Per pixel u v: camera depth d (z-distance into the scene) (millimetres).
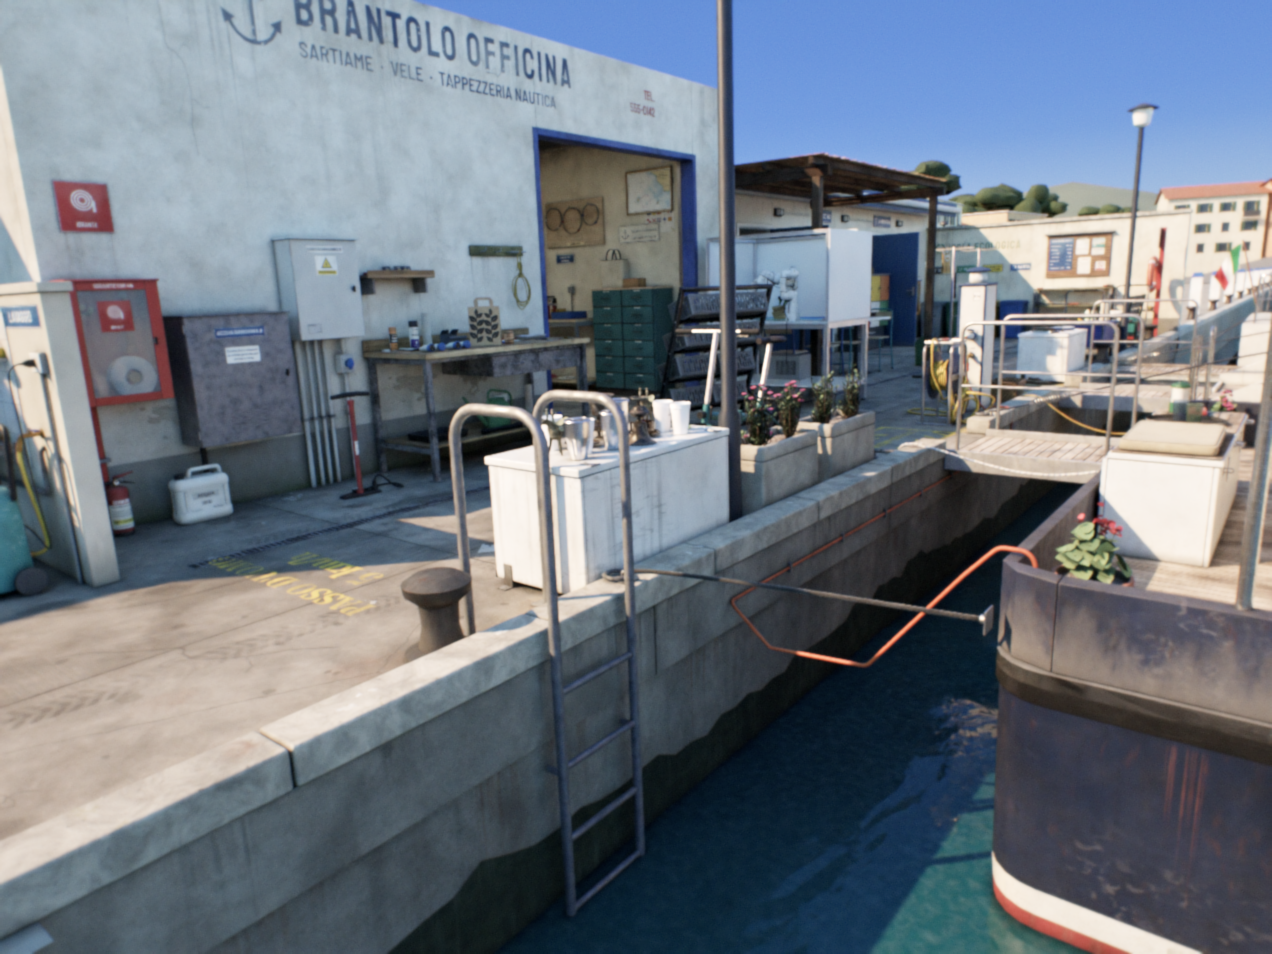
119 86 4518
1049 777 2698
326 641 3080
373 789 2355
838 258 7890
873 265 15695
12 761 2336
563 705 2822
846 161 9126
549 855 3010
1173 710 2417
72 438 3631
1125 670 2495
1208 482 3443
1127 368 10798
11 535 3634
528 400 6958
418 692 2424
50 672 2901
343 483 5715
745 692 4027
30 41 4192
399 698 2376
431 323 6281
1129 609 2457
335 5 5422
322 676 2794
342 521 4737
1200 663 2369
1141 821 2550
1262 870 2374
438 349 5637
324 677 2786
